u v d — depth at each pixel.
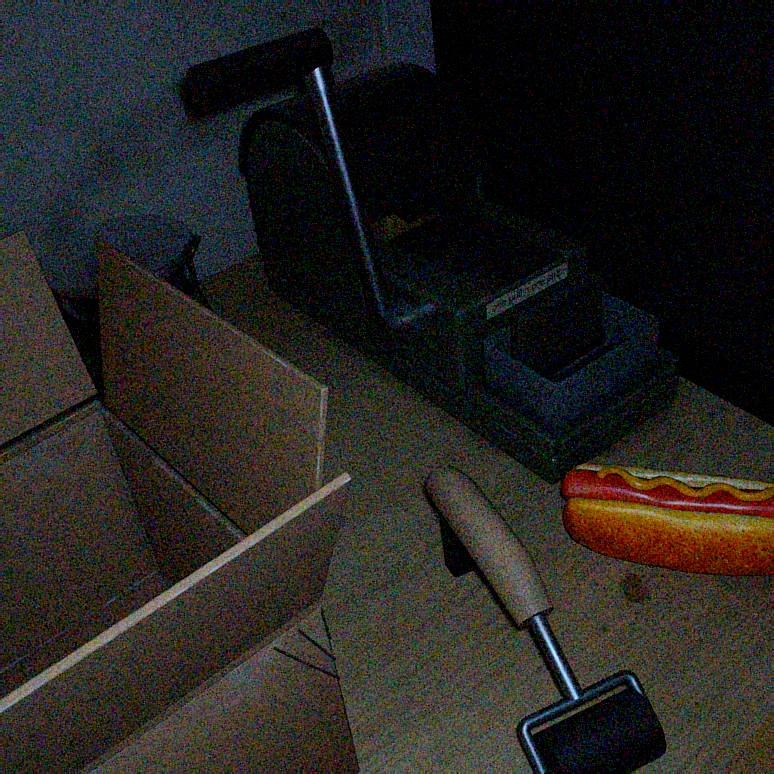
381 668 0.484
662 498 0.503
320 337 0.741
